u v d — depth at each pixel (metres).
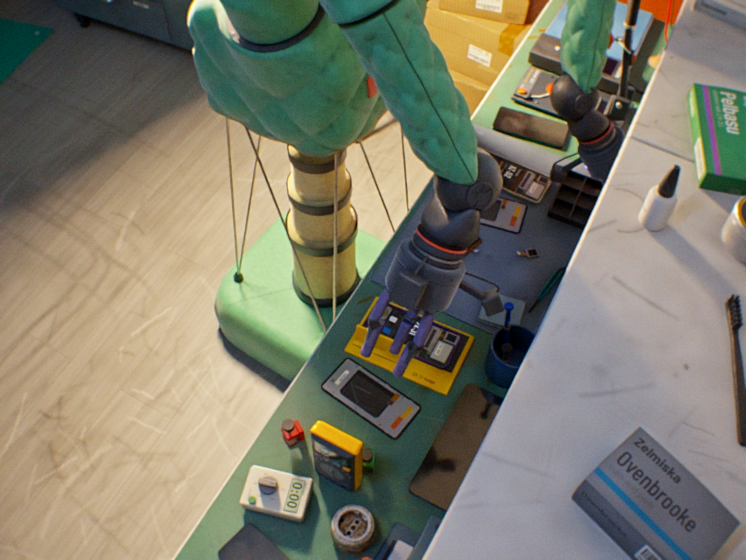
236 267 2.005
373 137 2.536
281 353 1.900
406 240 0.878
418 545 0.889
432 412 1.119
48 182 2.443
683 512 0.572
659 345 0.721
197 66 1.300
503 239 1.305
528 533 0.616
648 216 0.791
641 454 0.603
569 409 0.683
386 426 1.105
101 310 2.140
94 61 2.818
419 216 1.338
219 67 1.257
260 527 1.019
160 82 2.729
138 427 1.925
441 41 2.271
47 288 2.188
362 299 1.239
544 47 1.564
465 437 1.086
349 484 1.020
